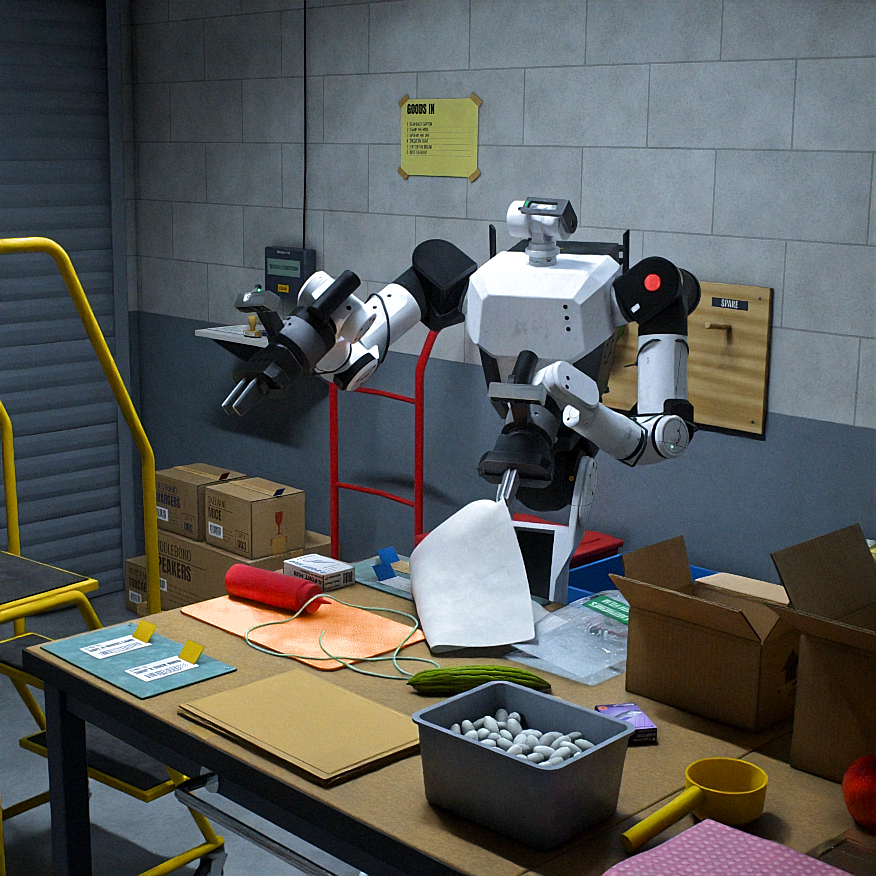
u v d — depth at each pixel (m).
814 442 3.182
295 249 4.311
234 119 4.515
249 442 4.685
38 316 4.724
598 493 3.651
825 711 1.660
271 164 4.413
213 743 1.755
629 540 3.599
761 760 1.725
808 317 3.151
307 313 2.238
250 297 2.198
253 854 3.206
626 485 3.582
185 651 2.029
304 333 2.219
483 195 3.797
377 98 4.037
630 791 1.638
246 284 4.585
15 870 3.113
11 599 2.557
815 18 3.039
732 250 3.268
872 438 3.078
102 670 1.980
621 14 3.399
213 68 4.557
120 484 5.015
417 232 3.995
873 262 3.021
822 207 3.090
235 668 1.996
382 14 3.977
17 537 3.052
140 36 4.822
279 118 4.356
